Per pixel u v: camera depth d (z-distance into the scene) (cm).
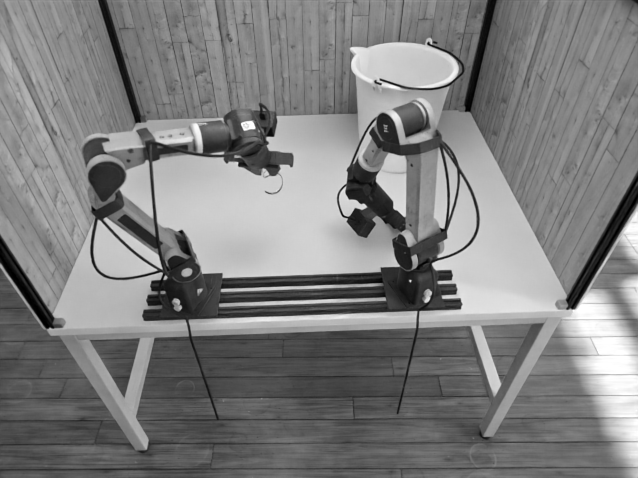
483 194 140.9
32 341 193.7
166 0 146.5
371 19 152.4
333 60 161.3
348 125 169.5
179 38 154.6
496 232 129.3
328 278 116.1
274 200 140.7
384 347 188.2
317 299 113.8
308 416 168.7
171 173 151.1
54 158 115.7
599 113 98.8
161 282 105.1
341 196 141.4
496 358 183.8
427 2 149.3
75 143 126.7
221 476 154.9
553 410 168.6
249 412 170.2
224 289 116.8
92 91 138.2
